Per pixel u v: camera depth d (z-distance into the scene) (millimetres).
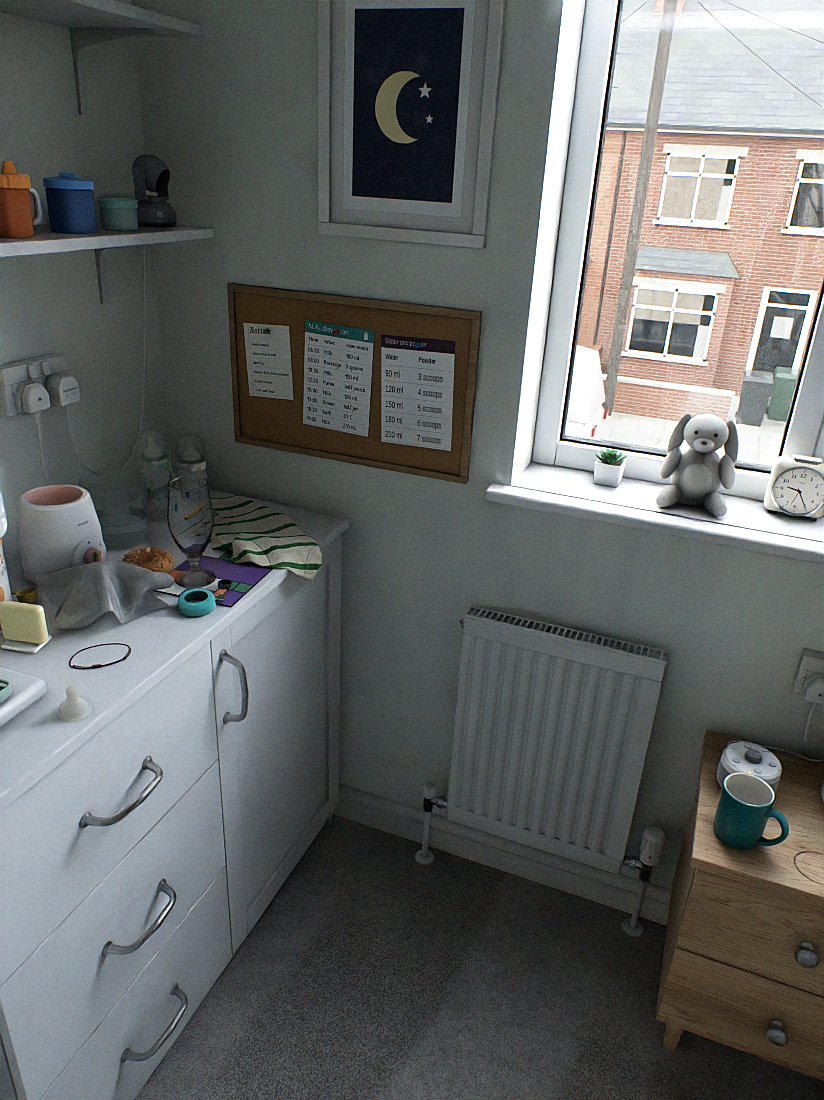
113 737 1113
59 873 1064
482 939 1772
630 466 1623
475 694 1700
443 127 1348
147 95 1527
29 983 1052
